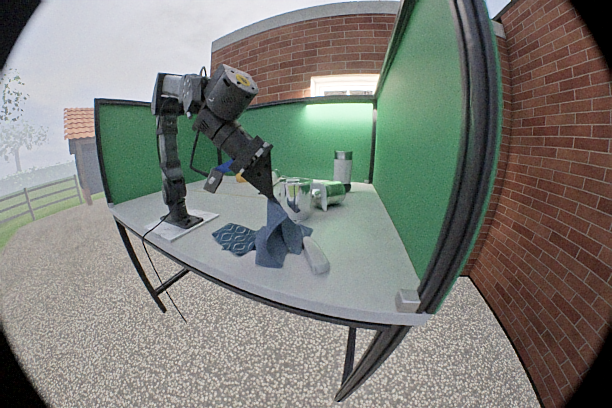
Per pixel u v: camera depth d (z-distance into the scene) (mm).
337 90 1212
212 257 312
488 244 962
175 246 333
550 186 392
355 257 327
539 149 458
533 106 433
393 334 215
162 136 341
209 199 727
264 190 310
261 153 243
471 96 99
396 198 476
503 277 706
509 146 741
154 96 287
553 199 369
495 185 876
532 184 543
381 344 231
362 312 204
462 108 117
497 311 652
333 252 347
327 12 870
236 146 246
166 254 379
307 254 310
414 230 308
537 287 383
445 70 163
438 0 109
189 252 318
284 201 486
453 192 144
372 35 860
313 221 507
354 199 740
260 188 306
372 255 330
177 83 239
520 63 409
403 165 420
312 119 1114
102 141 488
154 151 830
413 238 307
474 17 61
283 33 1031
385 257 320
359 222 497
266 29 1045
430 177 253
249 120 1258
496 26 422
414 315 180
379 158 848
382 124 761
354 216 544
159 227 400
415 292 191
